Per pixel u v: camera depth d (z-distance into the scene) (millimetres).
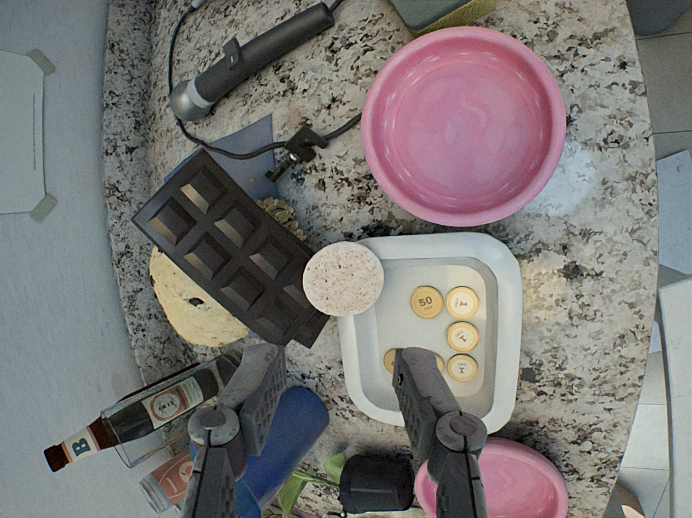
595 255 148
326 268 189
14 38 215
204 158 164
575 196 150
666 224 659
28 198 249
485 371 186
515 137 155
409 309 209
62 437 255
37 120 251
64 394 269
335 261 189
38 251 261
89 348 309
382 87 173
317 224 245
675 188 629
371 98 175
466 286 187
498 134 160
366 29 197
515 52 130
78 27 278
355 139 217
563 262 158
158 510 269
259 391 69
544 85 126
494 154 164
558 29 134
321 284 192
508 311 158
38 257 261
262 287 184
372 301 200
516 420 183
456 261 186
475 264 180
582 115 139
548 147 133
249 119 267
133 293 360
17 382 224
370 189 217
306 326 207
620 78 122
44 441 236
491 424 170
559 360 165
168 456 382
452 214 163
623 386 143
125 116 345
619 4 112
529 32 143
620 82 123
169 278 177
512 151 158
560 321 163
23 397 227
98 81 316
